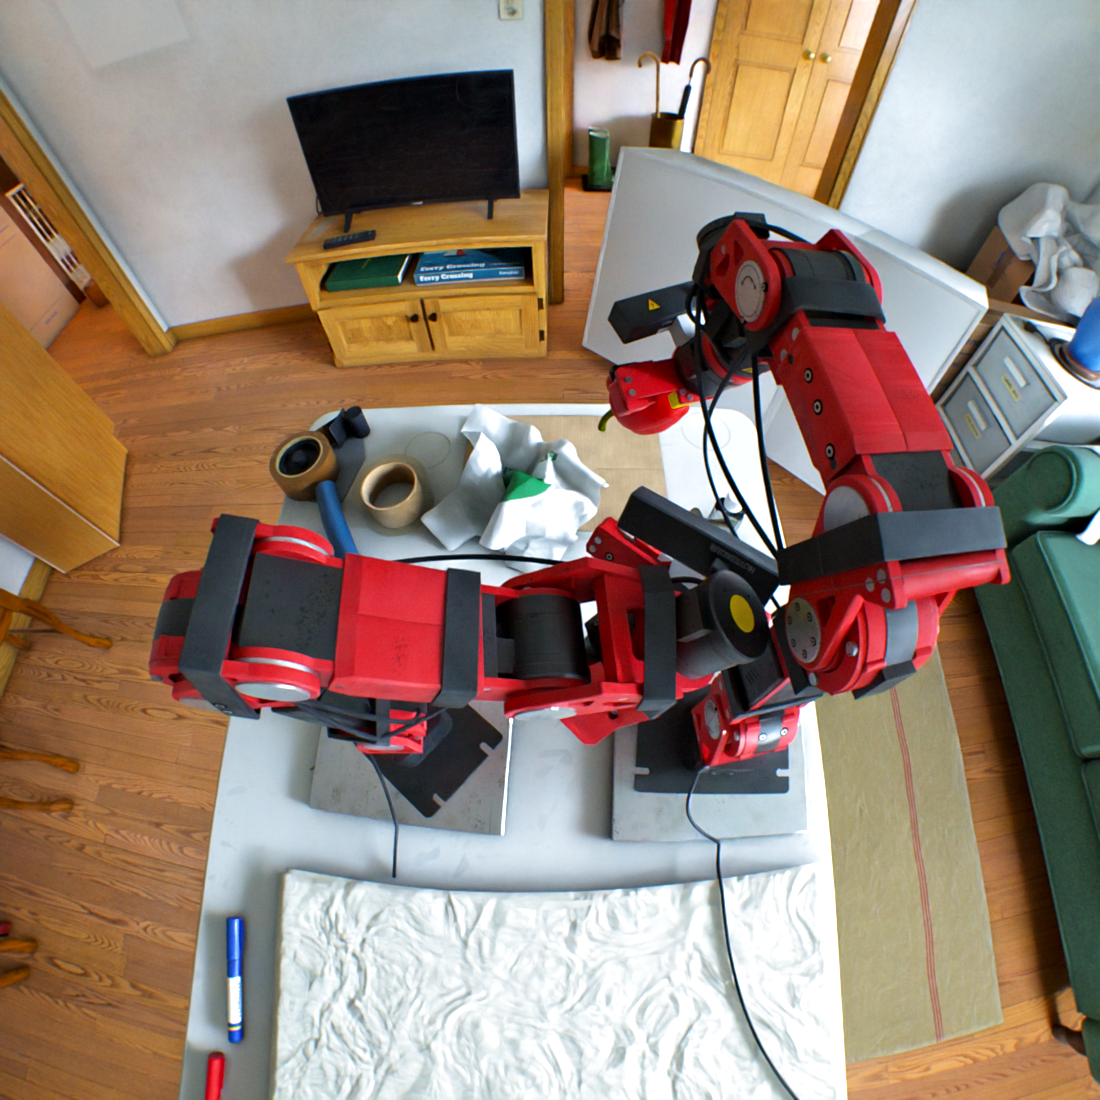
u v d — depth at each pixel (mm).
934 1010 820
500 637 288
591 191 2766
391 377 1892
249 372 1961
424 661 239
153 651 219
